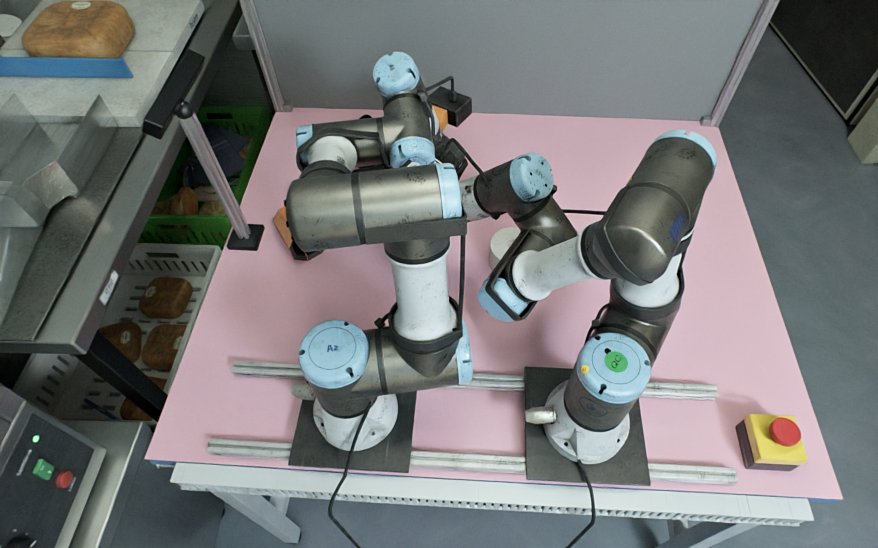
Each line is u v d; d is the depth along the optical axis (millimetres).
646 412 872
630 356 673
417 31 1141
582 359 672
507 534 1505
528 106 1279
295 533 1450
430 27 1132
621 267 523
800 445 785
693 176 545
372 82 1250
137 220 1001
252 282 1023
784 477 812
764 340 946
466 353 696
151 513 1096
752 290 1006
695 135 573
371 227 541
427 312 638
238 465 830
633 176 566
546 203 729
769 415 812
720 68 1169
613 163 1202
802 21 2705
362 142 718
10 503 785
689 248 1064
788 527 1510
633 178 560
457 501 808
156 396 1117
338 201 531
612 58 1165
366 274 1032
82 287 899
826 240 2099
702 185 555
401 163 727
